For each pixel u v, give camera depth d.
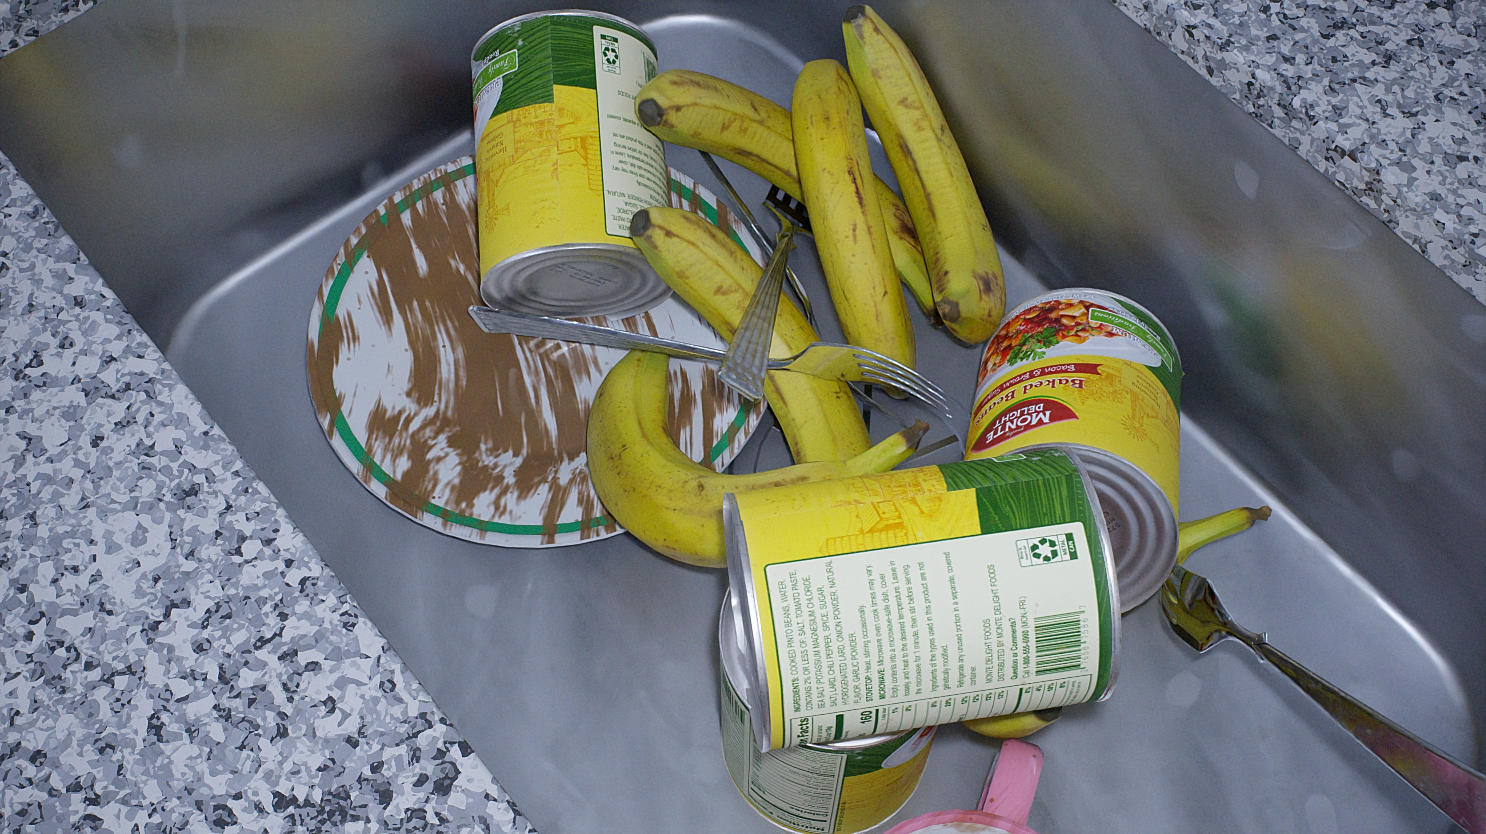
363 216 0.740
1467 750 0.627
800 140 0.671
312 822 0.425
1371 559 0.652
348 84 0.694
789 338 0.653
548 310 0.700
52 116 0.599
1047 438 0.570
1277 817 0.616
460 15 0.710
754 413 0.676
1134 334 0.627
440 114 0.743
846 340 0.676
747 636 0.527
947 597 0.474
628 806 0.616
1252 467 0.678
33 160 0.594
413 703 0.440
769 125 0.697
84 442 0.476
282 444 0.686
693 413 0.680
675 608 0.653
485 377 0.697
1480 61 0.545
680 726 0.631
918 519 0.482
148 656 0.446
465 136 0.759
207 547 0.461
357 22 0.674
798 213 0.724
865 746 0.524
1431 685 0.640
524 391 0.694
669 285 0.649
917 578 0.474
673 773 0.622
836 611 0.471
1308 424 0.637
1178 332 0.669
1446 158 0.526
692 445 0.672
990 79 0.675
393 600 0.654
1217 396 0.672
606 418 0.653
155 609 0.452
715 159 0.756
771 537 0.480
